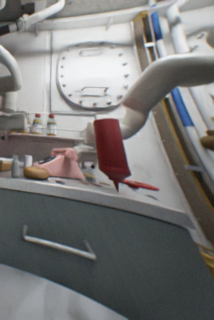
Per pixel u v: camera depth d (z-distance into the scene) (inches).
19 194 14.24
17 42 43.41
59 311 7.88
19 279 8.93
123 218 12.73
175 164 25.99
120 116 31.09
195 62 13.34
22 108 34.82
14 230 13.27
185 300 11.33
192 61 13.35
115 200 13.03
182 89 31.74
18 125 18.53
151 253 12.00
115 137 15.48
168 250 12.01
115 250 12.16
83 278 11.85
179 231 12.30
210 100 26.81
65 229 12.85
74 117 32.27
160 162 27.29
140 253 12.02
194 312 11.20
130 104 16.61
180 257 11.88
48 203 13.66
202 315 11.17
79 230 12.73
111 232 12.51
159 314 11.21
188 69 13.46
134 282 11.62
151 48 34.00
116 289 11.58
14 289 8.40
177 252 11.96
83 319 7.84
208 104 26.67
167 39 36.57
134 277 11.69
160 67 14.23
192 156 25.14
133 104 16.38
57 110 33.44
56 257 12.35
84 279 11.83
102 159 15.69
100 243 12.35
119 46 37.82
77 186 14.66
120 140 15.42
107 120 16.33
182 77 13.83
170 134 26.67
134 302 11.38
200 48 33.37
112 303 11.42
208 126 26.15
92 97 32.34
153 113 29.76
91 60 36.10
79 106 32.54
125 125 20.53
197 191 23.57
